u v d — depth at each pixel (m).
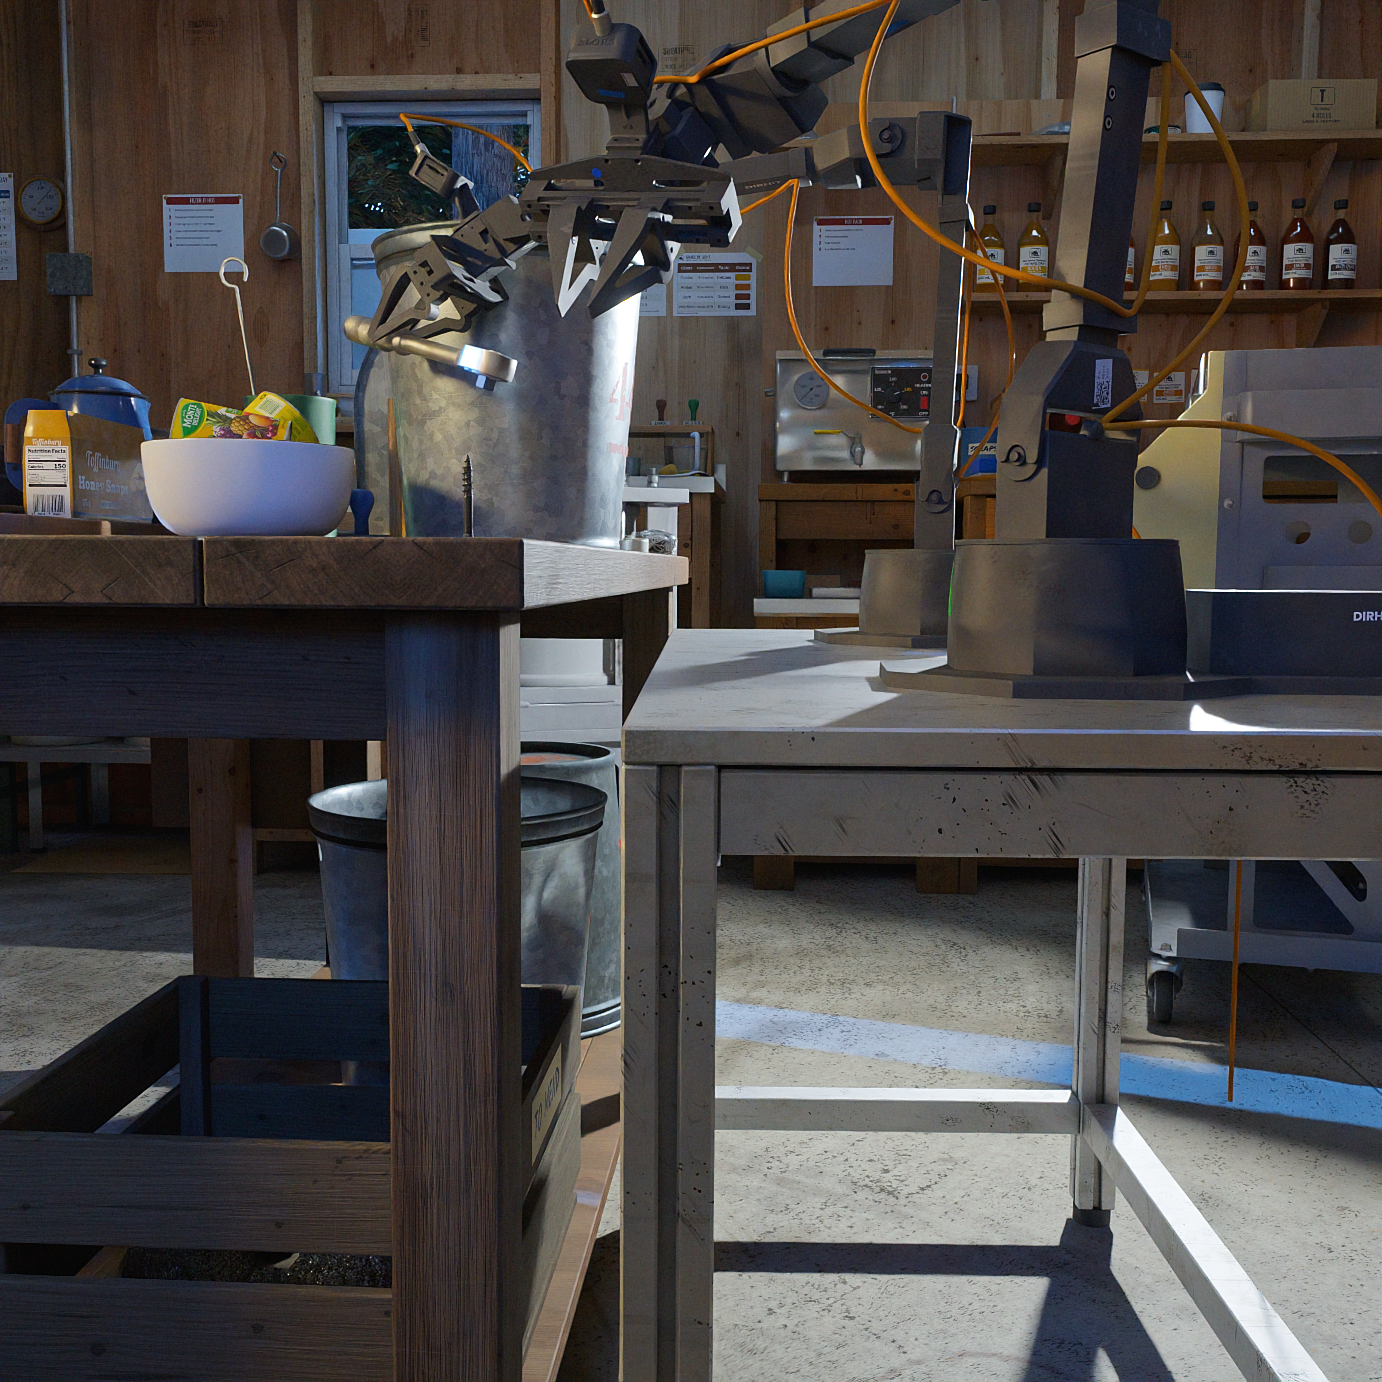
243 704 0.804
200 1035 1.233
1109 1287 1.417
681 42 3.684
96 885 3.153
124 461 1.616
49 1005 2.297
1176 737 0.587
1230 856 0.593
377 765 2.022
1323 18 3.574
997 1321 1.351
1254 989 2.427
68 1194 0.906
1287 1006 2.334
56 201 3.806
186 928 2.785
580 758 1.819
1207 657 0.795
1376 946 2.095
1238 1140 1.784
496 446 1.450
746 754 0.590
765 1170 1.684
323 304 3.773
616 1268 1.447
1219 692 0.743
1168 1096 1.930
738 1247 1.493
